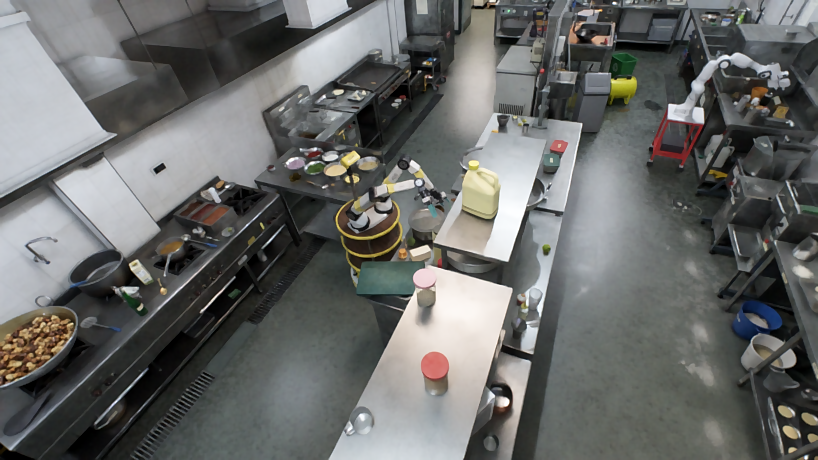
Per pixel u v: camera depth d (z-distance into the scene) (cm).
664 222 417.8
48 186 272.2
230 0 336.0
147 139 328.6
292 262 417.5
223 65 278.7
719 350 307.3
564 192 331.8
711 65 409.6
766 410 252.8
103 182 291.2
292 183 383.2
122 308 285.9
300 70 485.0
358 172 388.5
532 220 314.5
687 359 303.9
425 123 627.7
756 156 362.9
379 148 580.6
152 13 310.0
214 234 338.6
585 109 541.7
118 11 287.9
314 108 466.0
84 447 274.3
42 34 251.2
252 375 323.0
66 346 241.3
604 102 530.8
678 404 279.8
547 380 300.3
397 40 679.1
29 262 271.8
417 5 677.2
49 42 255.3
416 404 141.3
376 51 614.1
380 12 630.3
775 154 343.7
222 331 358.1
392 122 639.3
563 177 347.6
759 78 397.1
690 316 331.6
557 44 505.6
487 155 260.5
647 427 270.2
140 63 249.1
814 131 372.0
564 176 348.6
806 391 259.2
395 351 157.8
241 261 353.0
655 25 743.0
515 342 235.1
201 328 342.3
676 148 471.0
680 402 280.7
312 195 369.8
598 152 526.9
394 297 260.9
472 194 206.2
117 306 287.7
